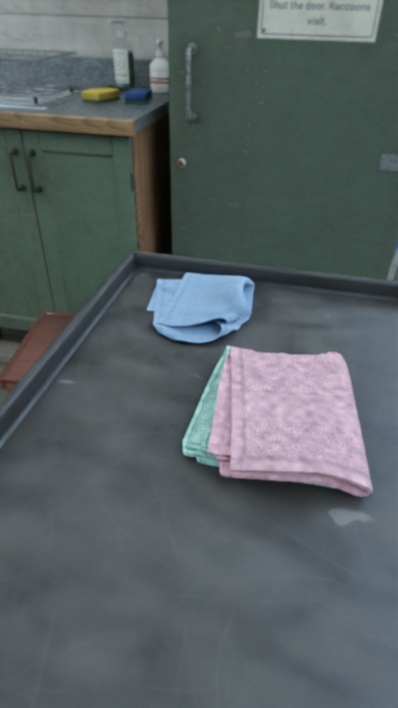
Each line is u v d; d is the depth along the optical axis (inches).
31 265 67.54
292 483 15.13
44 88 70.46
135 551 13.16
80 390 18.55
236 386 17.06
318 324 22.74
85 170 57.75
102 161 56.64
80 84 74.18
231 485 15.02
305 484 15.11
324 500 14.64
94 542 13.35
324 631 11.56
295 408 16.18
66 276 67.40
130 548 13.22
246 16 49.04
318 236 60.61
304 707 10.30
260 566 12.87
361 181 55.72
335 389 16.97
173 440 16.52
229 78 52.61
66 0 68.85
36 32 72.14
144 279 26.09
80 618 11.70
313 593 12.31
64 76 74.27
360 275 62.36
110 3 67.86
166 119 65.79
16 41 73.49
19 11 71.01
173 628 11.55
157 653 11.10
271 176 57.64
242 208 60.70
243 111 54.21
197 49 51.69
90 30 70.39
